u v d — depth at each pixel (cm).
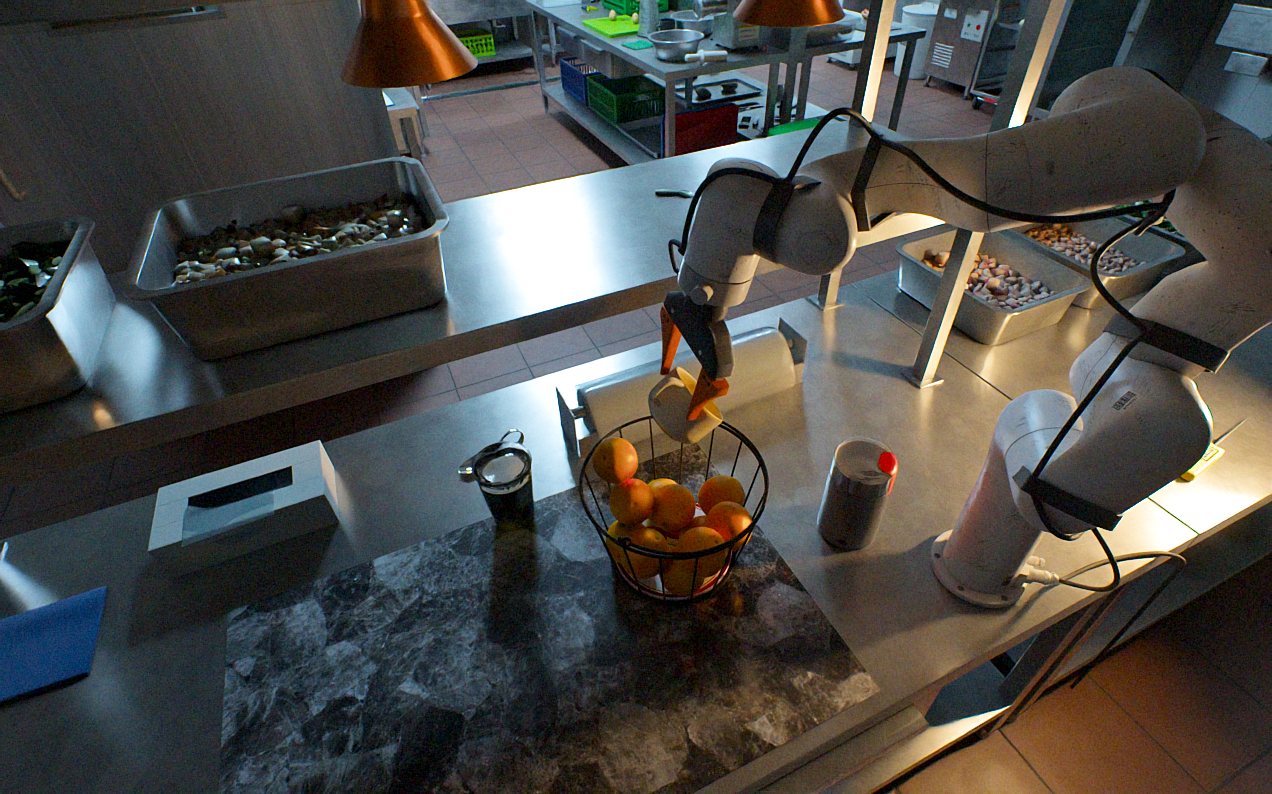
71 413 63.2
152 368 68.4
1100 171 49.6
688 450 110.7
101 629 88.6
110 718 79.2
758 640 83.9
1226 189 51.1
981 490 80.0
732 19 312.6
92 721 79.0
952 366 125.9
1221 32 354.8
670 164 107.4
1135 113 48.7
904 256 140.2
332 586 92.4
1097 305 138.0
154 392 65.3
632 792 70.9
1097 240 153.6
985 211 50.5
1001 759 143.3
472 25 619.4
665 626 85.8
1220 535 163.2
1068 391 119.1
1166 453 57.7
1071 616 112.3
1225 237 51.0
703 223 60.7
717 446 111.4
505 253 85.4
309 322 70.4
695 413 74.0
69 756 76.0
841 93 524.1
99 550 99.0
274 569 95.2
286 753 75.2
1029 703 141.6
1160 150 48.1
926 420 114.5
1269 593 171.8
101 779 73.9
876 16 106.6
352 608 89.6
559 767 73.1
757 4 80.8
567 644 84.4
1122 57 369.8
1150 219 56.4
